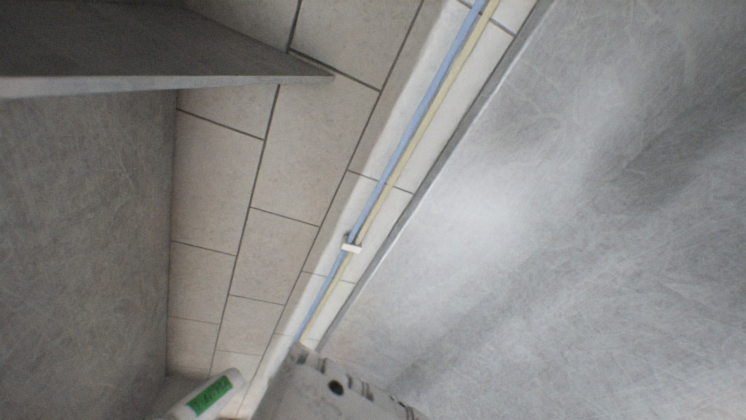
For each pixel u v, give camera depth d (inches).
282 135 11.86
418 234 14.74
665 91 10.96
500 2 9.54
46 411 8.39
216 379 4.26
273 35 9.67
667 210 11.09
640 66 10.31
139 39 5.05
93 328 9.71
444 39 10.11
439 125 12.08
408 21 9.70
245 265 16.46
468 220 14.39
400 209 14.73
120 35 4.83
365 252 16.50
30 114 5.10
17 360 6.62
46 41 3.61
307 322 20.52
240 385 4.47
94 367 10.64
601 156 12.61
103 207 8.18
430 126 12.08
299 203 14.04
